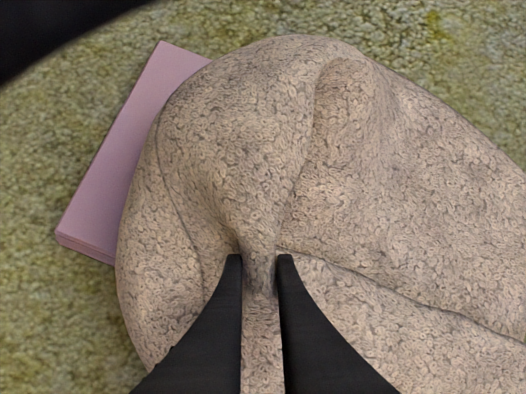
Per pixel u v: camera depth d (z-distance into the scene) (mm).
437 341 298
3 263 335
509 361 306
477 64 384
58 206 345
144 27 377
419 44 385
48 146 354
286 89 269
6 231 339
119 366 324
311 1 389
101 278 336
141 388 180
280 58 278
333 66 280
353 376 185
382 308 294
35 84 363
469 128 331
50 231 341
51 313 329
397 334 295
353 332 293
